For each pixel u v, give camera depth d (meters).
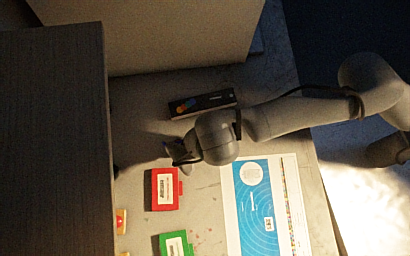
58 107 0.510
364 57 0.654
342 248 1.156
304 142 1.020
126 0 0.720
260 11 0.825
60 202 0.472
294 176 0.990
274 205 0.966
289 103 0.637
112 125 1.021
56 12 0.727
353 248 1.126
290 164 1.000
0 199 0.471
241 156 1.004
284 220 0.955
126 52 0.925
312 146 1.017
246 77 1.074
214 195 0.971
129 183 0.975
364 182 1.187
